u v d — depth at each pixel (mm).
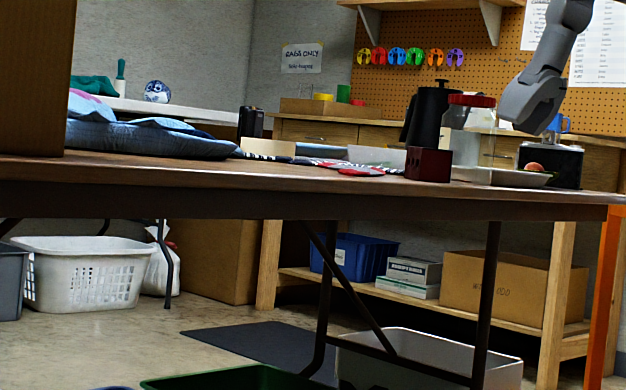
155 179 879
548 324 3070
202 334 3449
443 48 4055
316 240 1630
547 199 1496
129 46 4417
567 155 1722
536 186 1547
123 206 915
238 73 4977
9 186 818
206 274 4237
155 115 3991
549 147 1752
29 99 839
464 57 3976
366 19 4227
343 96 4234
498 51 3857
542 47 1706
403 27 4216
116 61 4370
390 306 4270
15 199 824
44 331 3257
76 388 2609
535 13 3739
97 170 828
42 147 854
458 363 2081
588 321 3521
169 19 4582
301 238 4391
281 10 4857
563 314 3111
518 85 1721
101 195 893
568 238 3076
